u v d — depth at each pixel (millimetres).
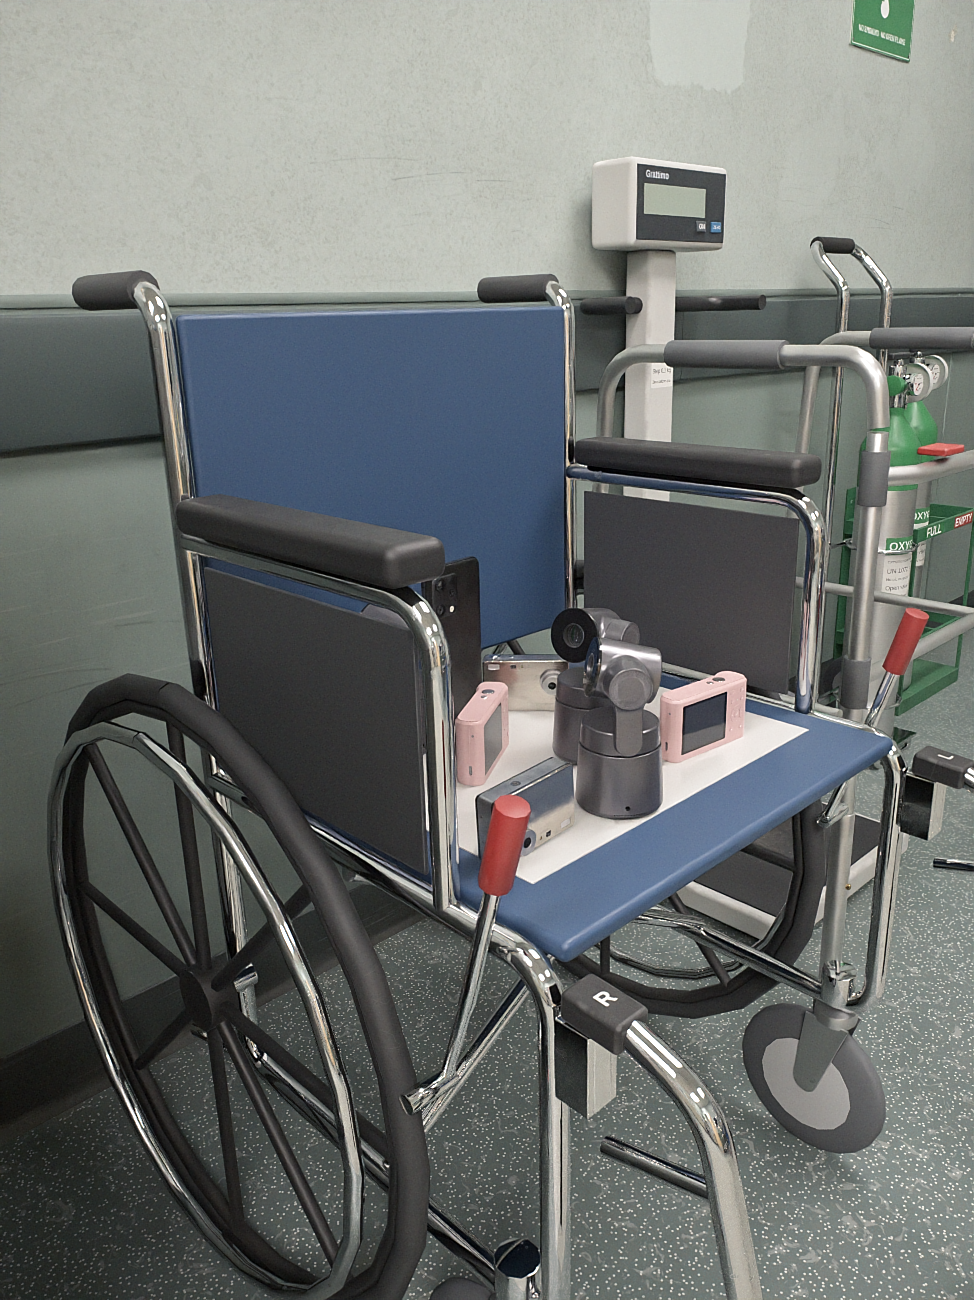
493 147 1394
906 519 1953
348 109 1228
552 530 1170
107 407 1081
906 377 1904
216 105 1115
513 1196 1091
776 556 1006
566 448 1162
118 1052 1146
